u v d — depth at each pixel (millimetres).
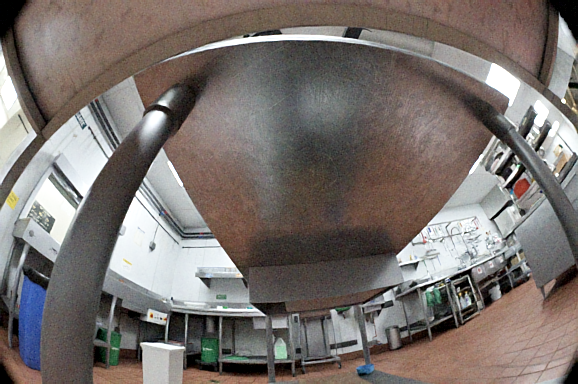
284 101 260
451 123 283
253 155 334
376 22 127
